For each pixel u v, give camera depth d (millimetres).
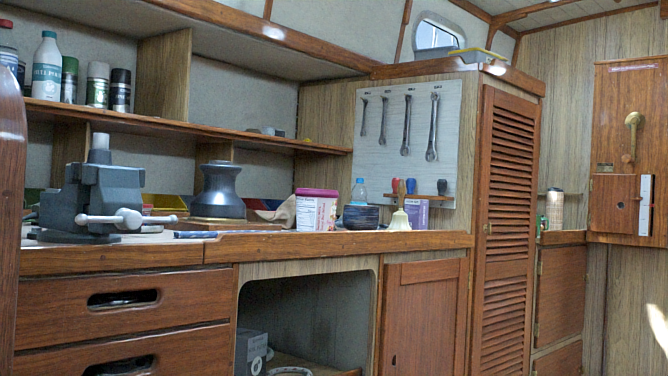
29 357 851
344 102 2268
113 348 949
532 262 2267
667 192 2479
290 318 1726
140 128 1645
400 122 2087
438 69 2009
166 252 1015
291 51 1918
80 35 1727
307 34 1930
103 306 1021
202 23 1651
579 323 2716
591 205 2662
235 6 1714
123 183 930
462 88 1947
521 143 2349
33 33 1626
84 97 1742
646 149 2538
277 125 2345
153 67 1802
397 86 2102
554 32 2950
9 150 666
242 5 1732
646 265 2633
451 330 1809
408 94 2047
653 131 2524
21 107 685
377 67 2175
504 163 2062
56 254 871
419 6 2387
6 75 701
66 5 1561
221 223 1352
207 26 1679
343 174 2254
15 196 672
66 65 1613
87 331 915
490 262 1995
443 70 1996
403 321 1604
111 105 1742
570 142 2873
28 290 846
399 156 2082
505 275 2082
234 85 2172
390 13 2256
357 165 2201
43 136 1655
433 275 1706
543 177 2950
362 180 2010
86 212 949
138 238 1097
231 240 1124
